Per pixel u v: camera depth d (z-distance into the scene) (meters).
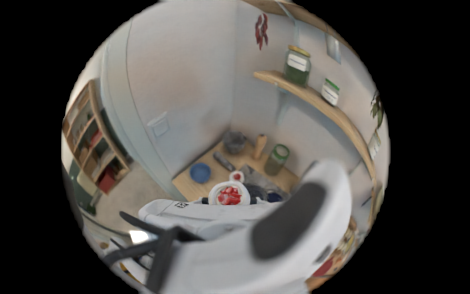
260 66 0.388
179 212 0.115
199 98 0.457
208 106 0.525
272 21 0.150
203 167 0.601
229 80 0.512
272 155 0.667
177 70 0.300
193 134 0.558
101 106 0.728
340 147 0.310
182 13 0.086
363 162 0.174
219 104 0.572
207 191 0.533
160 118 0.362
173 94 0.354
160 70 0.254
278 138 0.569
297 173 0.593
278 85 0.253
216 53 0.351
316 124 0.370
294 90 0.229
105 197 1.077
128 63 0.142
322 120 0.336
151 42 0.144
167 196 1.341
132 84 0.208
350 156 0.269
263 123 0.583
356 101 0.133
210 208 0.132
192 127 0.527
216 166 0.615
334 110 0.195
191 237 0.054
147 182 1.429
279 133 0.547
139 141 0.333
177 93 0.364
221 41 0.313
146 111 0.309
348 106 0.190
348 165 0.291
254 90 0.496
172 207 0.125
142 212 0.085
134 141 0.315
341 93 0.191
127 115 0.247
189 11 0.089
